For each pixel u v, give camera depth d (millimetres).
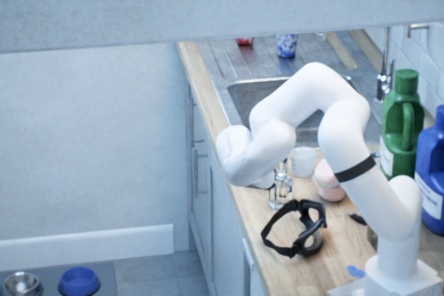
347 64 3418
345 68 3400
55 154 3895
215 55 3504
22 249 4030
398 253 2195
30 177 3920
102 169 3952
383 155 2723
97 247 4079
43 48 606
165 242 4117
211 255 3541
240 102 3332
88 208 4015
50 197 3969
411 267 2218
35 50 605
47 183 3941
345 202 2673
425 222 2566
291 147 2144
